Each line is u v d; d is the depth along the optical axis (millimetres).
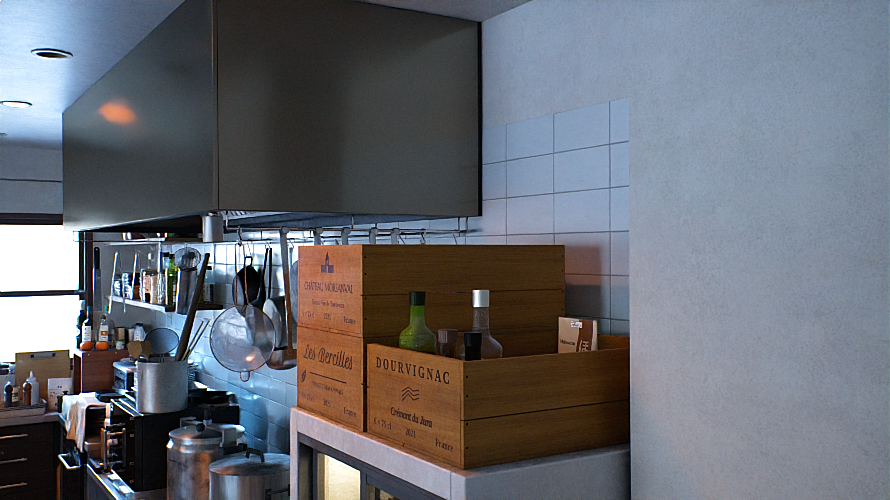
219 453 3209
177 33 2234
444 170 2312
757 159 1238
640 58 1436
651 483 1418
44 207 5359
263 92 2043
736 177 1270
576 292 2043
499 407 1378
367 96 2190
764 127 1228
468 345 1410
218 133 1986
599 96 1976
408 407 1486
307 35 2103
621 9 1915
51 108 3798
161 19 2359
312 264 1841
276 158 2060
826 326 1147
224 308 4359
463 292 1752
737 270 1268
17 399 5152
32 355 5307
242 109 2016
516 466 1363
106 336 5348
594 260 1988
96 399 4560
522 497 1355
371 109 2196
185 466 3224
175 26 2250
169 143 2311
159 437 3550
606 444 1502
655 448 1409
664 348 1391
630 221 1456
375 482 1563
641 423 1436
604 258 1960
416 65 2267
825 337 1148
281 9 2068
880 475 1086
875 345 1090
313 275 1836
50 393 5241
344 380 1694
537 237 2170
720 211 1295
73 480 4622
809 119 1168
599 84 1976
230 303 4277
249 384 4036
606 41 1956
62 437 5124
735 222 1271
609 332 1947
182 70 2196
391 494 1511
